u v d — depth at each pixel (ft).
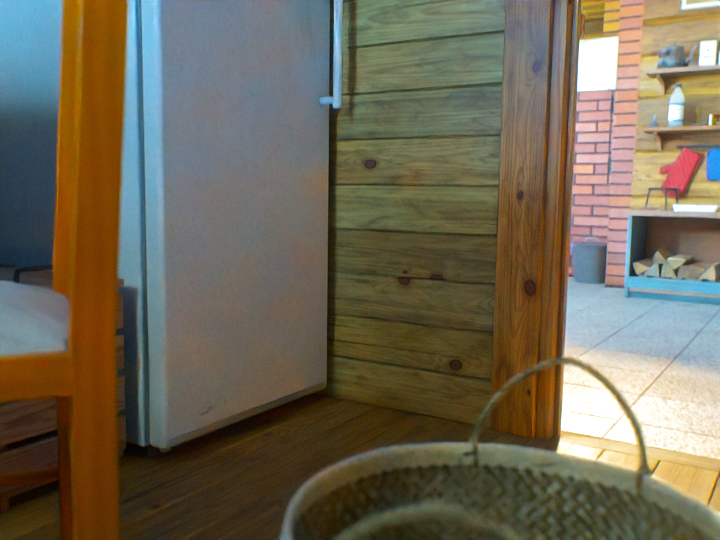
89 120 2.176
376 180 6.483
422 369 6.413
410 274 6.385
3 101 5.732
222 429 5.951
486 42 5.832
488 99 5.865
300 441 5.737
